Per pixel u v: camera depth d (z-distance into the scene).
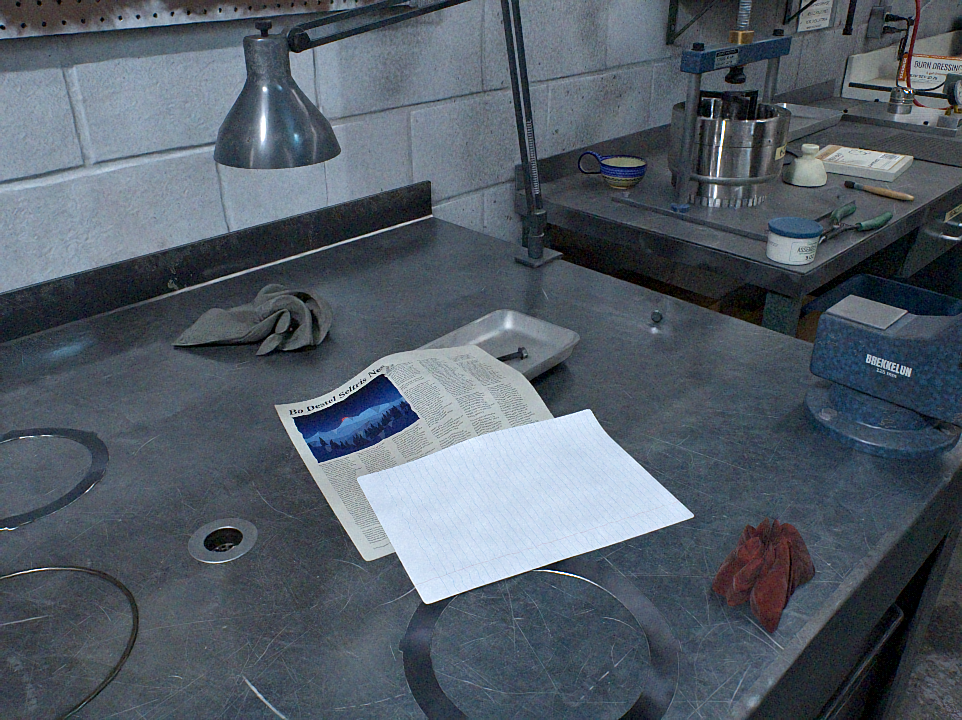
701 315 1.281
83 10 1.109
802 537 0.821
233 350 1.180
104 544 0.814
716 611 0.733
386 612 0.733
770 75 1.783
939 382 0.909
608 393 1.071
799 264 1.465
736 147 1.640
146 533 0.828
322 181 1.508
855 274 3.143
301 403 1.045
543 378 1.106
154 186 1.290
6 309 1.183
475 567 0.780
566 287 1.379
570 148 1.977
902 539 0.835
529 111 1.344
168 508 0.863
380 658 0.688
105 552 0.803
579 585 0.762
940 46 3.414
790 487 0.893
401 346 1.190
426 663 0.681
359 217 1.579
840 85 2.924
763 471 0.919
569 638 0.706
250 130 0.976
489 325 1.195
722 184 1.681
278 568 0.783
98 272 1.259
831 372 0.997
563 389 1.080
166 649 0.696
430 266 1.464
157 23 1.182
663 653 0.689
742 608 0.737
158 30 1.215
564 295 1.350
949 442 0.945
